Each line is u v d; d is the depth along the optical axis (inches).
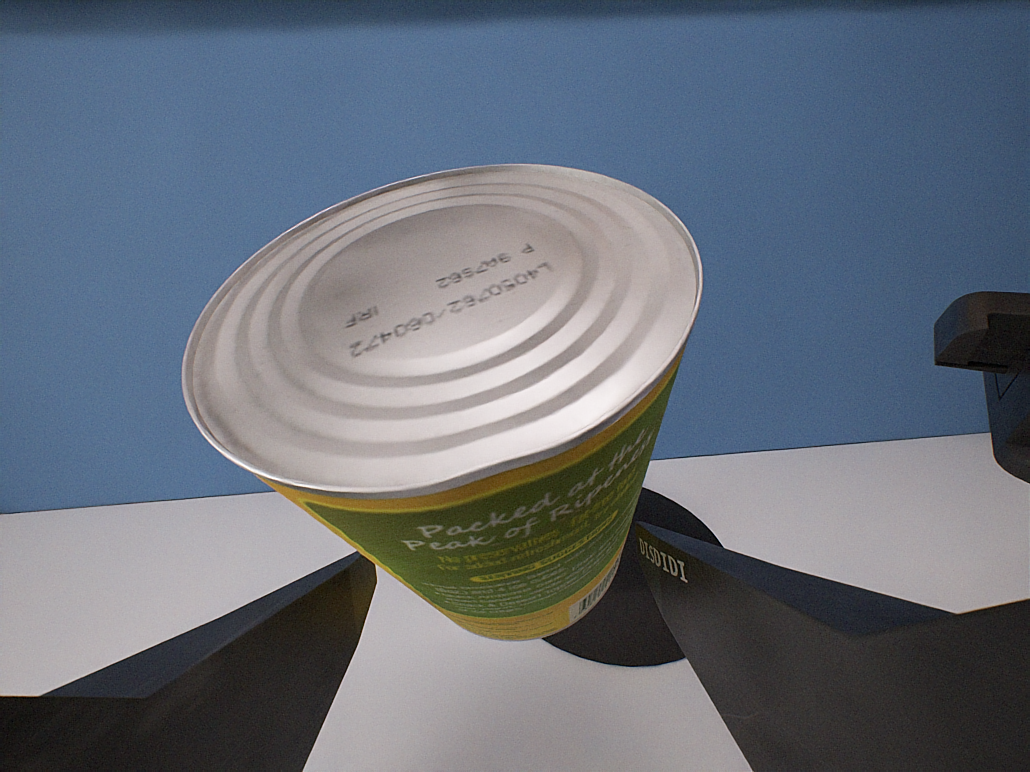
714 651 2.68
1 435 18.90
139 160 15.28
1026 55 16.05
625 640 11.77
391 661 12.05
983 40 15.75
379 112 15.25
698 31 15.01
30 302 16.86
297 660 2.65
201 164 15.47
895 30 15.43
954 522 16.26
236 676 2.18
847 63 15.72
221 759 2.05
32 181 15.30
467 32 14.54
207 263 16.78
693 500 18.48
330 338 2.05
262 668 2.36
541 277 2.15
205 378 2.01
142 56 14.16
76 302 16.98
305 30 14.21
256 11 13.93
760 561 2.62
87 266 16.50
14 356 17.62
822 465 20.60
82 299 16.95
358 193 16.21
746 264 18.36
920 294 19.48
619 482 2.11
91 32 13.83
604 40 14.91
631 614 12.33
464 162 16.06
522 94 15.36
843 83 15.96
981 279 19.42
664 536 3.34
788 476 19.85
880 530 16.06
